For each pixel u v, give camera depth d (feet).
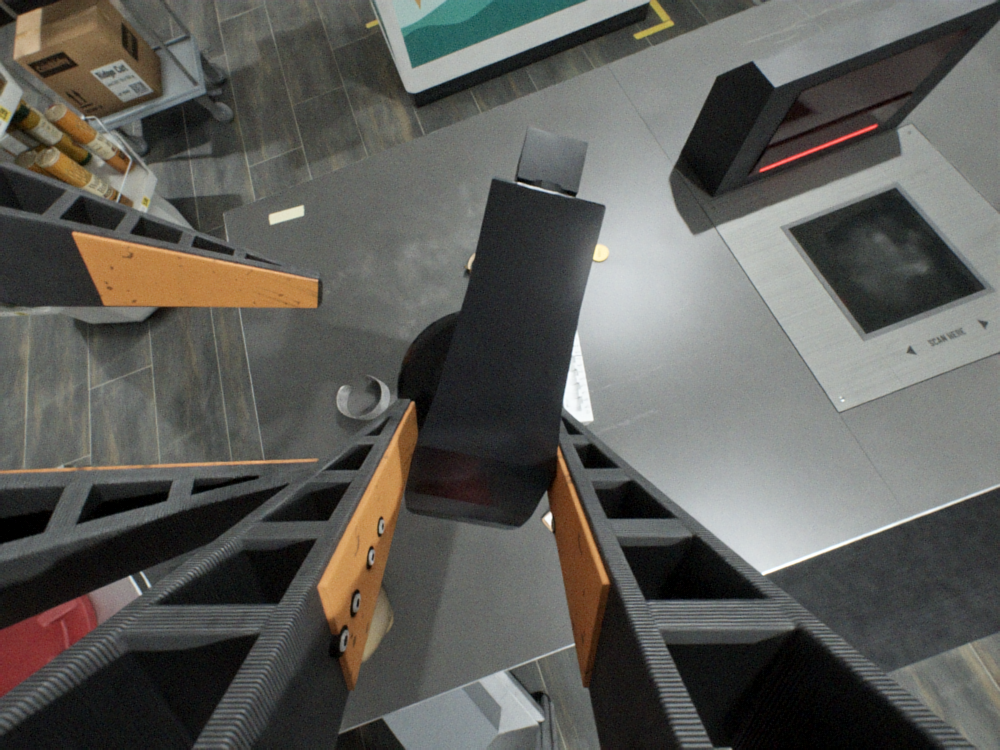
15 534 0.208
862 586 3.626
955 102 1.615
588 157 1.754
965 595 3.519
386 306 1.657
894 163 1.569
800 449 1.311
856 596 3.610
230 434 4.831
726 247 1.551
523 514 0.288
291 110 6.348
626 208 1.656
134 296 0.361
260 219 1.876
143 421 5.028
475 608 1.289
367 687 1.260
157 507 0.205
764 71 1.207
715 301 1.493
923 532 3.689
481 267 0.214
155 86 5.728
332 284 1.721
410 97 6.118
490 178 1.785
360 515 0.188
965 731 3.269
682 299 1.510
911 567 3.624
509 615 1.271
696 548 0.169
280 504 0.191
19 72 7.522
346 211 1.829
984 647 3.409
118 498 0.214
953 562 3.597
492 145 1.839
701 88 1.790
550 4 5.252
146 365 5.267
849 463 1.282
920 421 1.292
